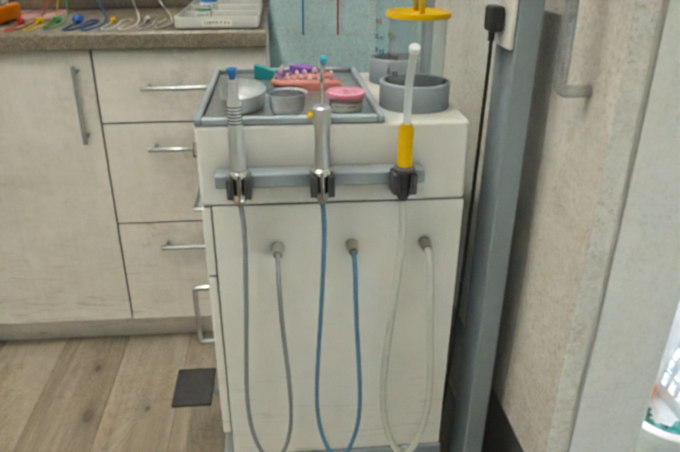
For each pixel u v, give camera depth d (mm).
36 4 1862
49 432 1515
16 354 1796
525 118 987
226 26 1464
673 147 850
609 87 809
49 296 1734
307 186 1036
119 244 1685
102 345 1840
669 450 1176
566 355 968
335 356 1192
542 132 1026
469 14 1390
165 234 1685
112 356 1793
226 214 1044
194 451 1465
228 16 1455
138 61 1483
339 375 1213
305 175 988
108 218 1649
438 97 1043
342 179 997
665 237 913
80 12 1793
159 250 1704
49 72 1474
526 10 914
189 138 1576
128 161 1587
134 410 1590
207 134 982
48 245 1667
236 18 1458
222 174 980
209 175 1011
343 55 2034
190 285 1760
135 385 1678
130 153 1579
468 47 1408
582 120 887
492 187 1061
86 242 1673
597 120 844
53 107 1510
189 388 1428
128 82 1502
